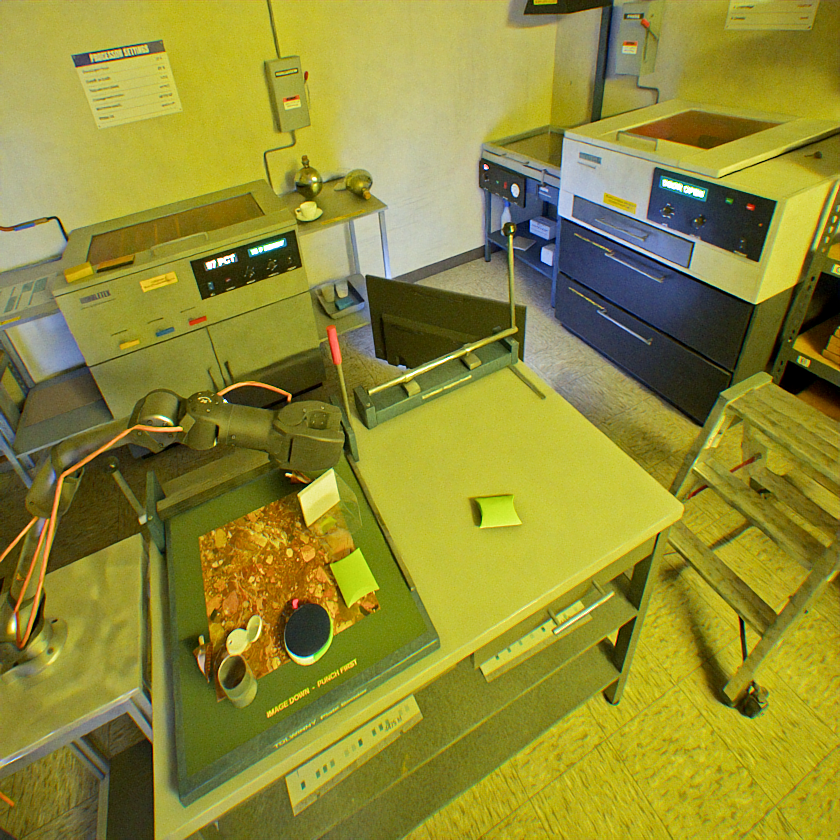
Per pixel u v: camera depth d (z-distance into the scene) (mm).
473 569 1054
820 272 1879
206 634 984
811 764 1399
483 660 1021
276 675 908
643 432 2423
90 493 2564
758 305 1945
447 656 927
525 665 1231
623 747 1481
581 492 1171
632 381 2715
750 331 2004
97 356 2315
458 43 3255
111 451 2797
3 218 2600
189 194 2939
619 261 2464
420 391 1455
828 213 1868
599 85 3258
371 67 3082
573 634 1273
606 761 1461
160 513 1180
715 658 1632
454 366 1527
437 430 1389
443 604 1004
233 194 2887
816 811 1325
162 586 1115
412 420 1433
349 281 3320
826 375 1960
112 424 794
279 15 2751
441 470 1276
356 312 3096
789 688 1544
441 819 1406
